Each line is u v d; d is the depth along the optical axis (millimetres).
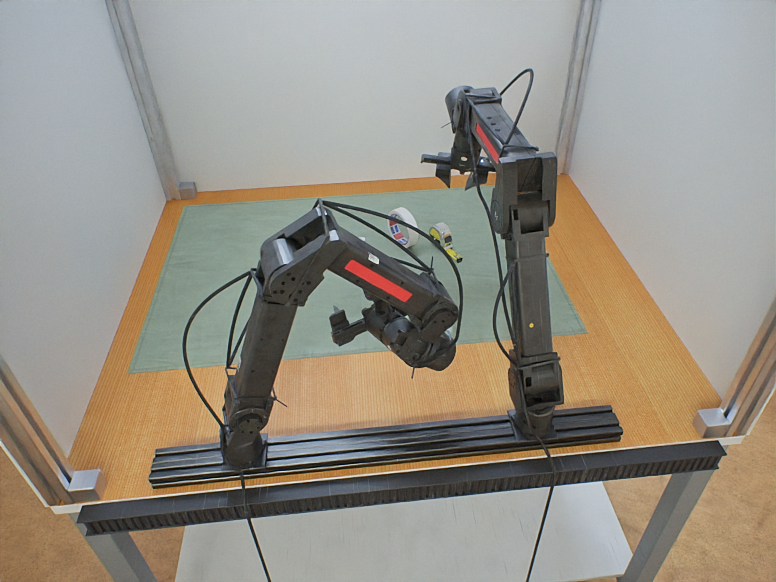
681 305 1207
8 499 1913
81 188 1151
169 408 1099
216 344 1227
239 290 1363
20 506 1893
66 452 1015
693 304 1164
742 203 996
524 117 1678
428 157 1198
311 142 1656
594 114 1551
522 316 921
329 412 1087
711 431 1020
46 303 988
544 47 1559
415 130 1667
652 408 1084
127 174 1397
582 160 1653
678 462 1012
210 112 1572
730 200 1026
